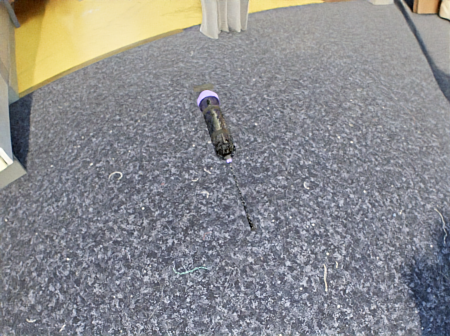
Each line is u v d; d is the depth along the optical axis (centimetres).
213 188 76.9
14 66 116.0
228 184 77.4
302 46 113.9
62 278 66.2
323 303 62.4
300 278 65.2
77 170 81.9
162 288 64.8
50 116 95.8
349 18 134.0
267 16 131.0
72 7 160.4
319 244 68.9
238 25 116.3
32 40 136.9
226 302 63.2
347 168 79.7
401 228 70.6
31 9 174.9
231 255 68.1
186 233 71.0
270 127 87.5
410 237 69.3
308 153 82.3
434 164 81.1
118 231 71.7
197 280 65.5
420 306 61.1
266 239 69.8
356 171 79.2
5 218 75.0
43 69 115.3
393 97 97.0
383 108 93.4
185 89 98.2
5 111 82.2
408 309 60.9
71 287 65.1
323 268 66.1
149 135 87.2
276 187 76.7
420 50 119.8
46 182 80.4
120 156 83.6
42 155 86.1
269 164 80.4
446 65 114.3
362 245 68.6
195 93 96.8
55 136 90.0
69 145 87.3
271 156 81.8
